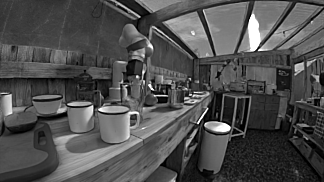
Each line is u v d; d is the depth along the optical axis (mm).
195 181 936
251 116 2104
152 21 1033
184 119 579
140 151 268
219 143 979
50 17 399
